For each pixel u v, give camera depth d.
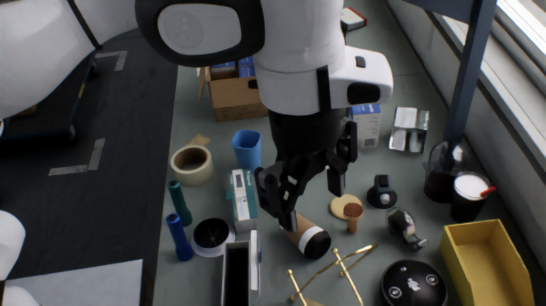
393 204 1.033
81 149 2.481
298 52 0.404
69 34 0.493
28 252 2.018
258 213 1.051
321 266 0.940
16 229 0.840
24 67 0.454
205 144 1.232
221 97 1.210
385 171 1.113
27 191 2.286
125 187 2.253
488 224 0.904
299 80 0.417
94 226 2.094
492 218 0.991
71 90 2.536
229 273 0.925
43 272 1.937
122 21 0.515
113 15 0.509
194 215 1.062
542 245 0.913
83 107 2.752
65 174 2.352
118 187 2.257
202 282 0.936
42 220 2.144
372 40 1.538
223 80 1.203
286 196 1.081
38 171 2.384
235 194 1.034
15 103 0.465
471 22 0.848
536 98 0.950
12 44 0.444
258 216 1.045
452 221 0.994
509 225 0.974
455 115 0.982
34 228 2.113
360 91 0.434
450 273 0.899
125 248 1.993
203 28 0.382
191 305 0.901
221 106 1.217
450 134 1.019
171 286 0.935
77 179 2.319
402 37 1.537
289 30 0.390
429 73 1.419
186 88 1.426
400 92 1.327
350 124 0.538
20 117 2.396
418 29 1.397
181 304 0.905
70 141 2.466
